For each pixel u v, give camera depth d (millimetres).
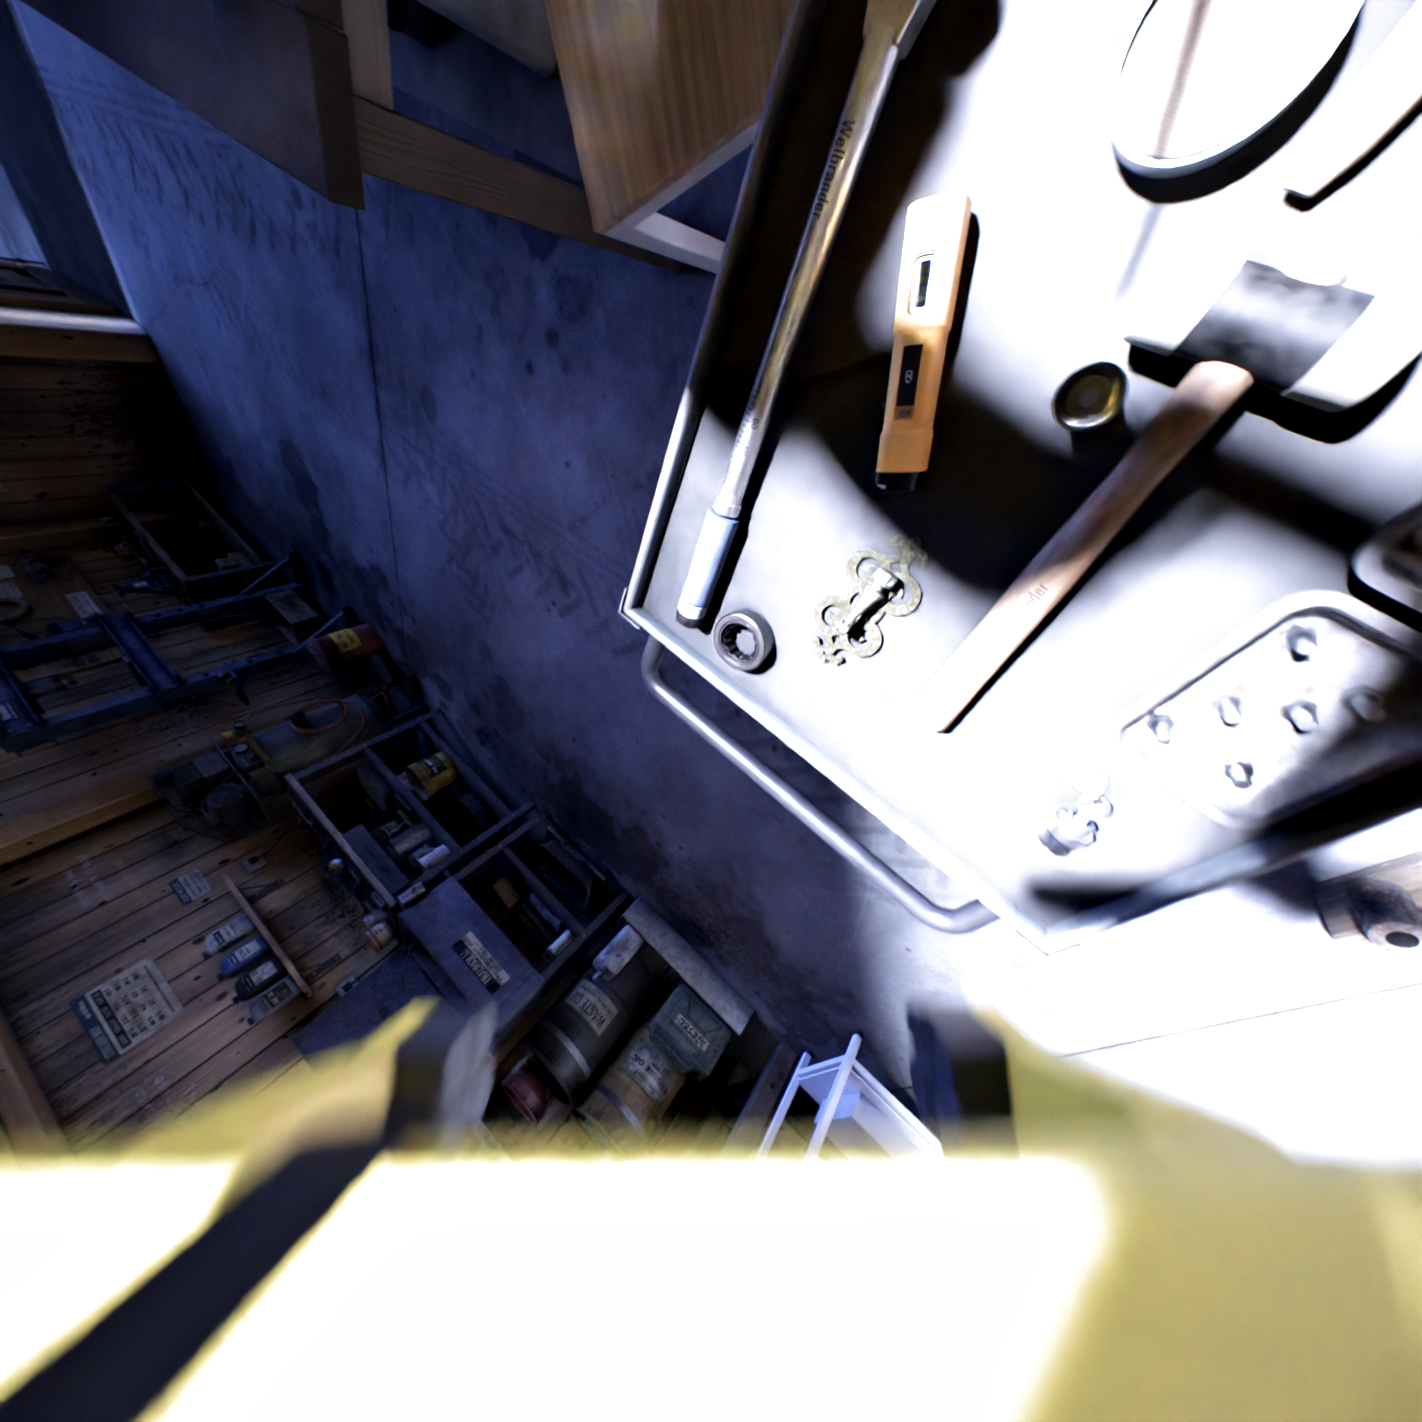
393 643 3218
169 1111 2108
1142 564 305
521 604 2161
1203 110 217
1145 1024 1297
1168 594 304
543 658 2243
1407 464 234
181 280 2760
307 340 2262
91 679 3187
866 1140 1906
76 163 2914
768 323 370
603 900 3008
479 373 1707
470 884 3067
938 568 373
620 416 1444
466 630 2558
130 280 3198
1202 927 1117
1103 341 274
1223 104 213
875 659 434
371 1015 2465
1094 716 355
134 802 2754
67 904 2435
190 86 687
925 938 1617
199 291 2689
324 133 584
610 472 1555
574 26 514
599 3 492
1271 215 227
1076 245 265
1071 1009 1409
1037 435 308
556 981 2750
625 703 2026
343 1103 68
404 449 2178
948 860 466
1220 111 215
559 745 2502
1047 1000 1443
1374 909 774
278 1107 62
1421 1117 1027
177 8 634
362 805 3214
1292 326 214
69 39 2356
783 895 1957
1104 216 256
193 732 3172
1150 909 373
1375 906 776
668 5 461
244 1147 54
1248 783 300
